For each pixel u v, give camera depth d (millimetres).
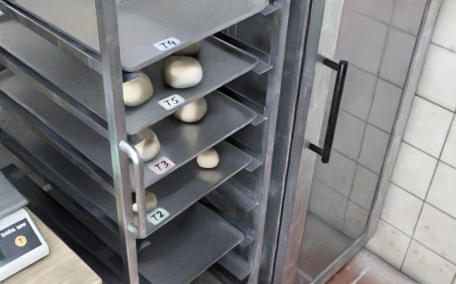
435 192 2108
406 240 2309
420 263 2310
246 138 1667
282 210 1710
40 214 1792
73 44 1127
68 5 1249
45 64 1342
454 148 1972
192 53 1384
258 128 1610
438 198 2110
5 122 1631
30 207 1813
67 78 1300
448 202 2086
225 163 1556
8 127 1636
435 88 1924
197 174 1518
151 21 1208
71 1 1264
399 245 2348
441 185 2076
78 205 1397
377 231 2402
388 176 2173
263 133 1513
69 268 1255
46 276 1236
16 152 1534
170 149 1357
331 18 1321
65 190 1455
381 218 2354
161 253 1693
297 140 1523
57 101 1224
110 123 1058
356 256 2460
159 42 1140
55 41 1113
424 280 2334
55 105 1474
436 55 1870
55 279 1231
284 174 1617
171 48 1092
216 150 1597
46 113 1446
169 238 1738
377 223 2353
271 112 1457
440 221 2148
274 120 1483
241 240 1726
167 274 1635
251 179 1735
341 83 1377
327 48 1372
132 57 1093
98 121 1187
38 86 1257
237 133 1686
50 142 1346
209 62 1379
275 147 1594
